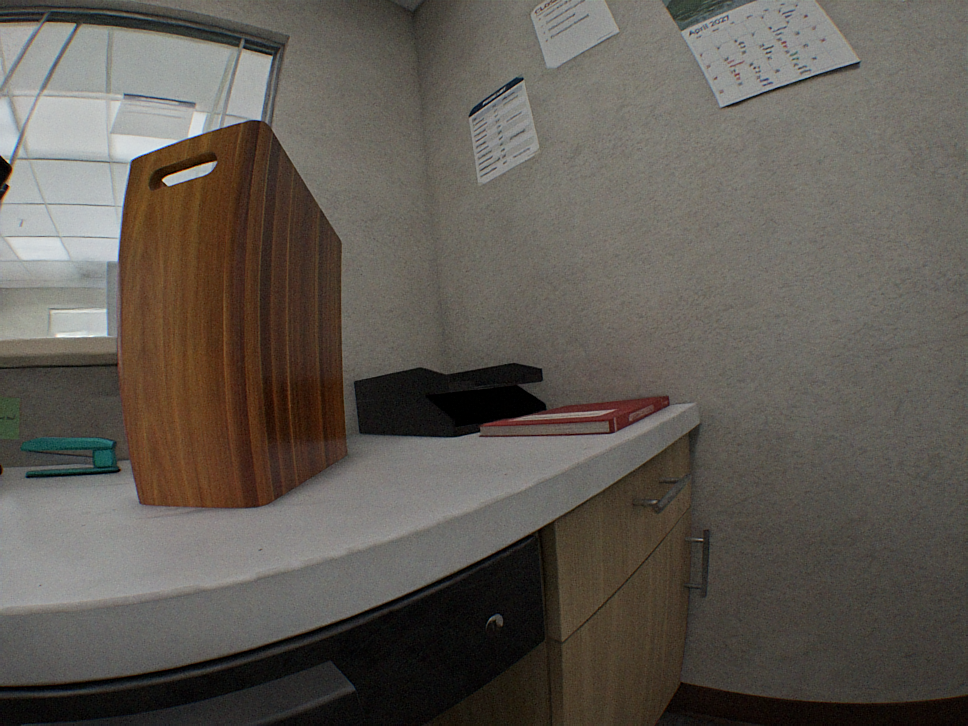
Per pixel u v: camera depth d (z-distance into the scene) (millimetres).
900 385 342
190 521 205
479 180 993
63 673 64
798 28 363
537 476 281
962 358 256
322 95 925
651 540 457
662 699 486
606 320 743
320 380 421
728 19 458
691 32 522
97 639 81
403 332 1018
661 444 444
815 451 447
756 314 526
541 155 838
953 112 193
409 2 1176
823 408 441
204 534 182
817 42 346
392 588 177
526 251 887
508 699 348
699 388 605
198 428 245
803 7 338
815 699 343
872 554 345
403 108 1134
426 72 1171
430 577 194
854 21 276
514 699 341
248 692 112
